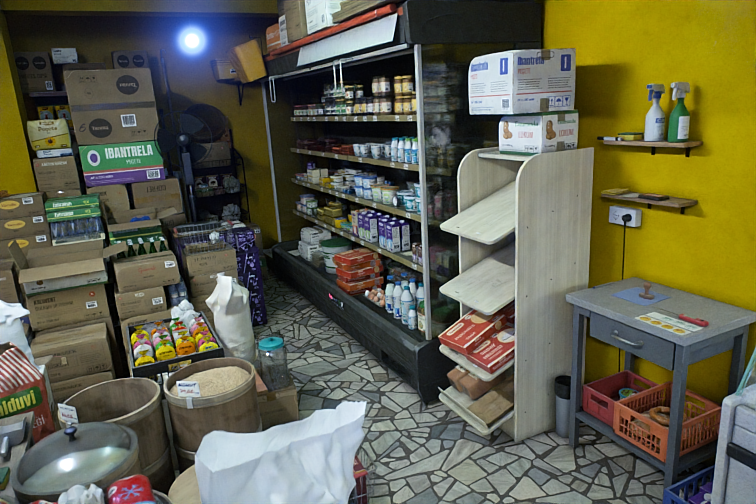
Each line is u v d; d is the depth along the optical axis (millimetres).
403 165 3486
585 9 2764
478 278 2915
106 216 4257
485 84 2640
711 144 2310
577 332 2601
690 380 2586
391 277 3794
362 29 3081
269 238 6535
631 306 2392
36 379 2450
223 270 4067
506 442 2847
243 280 4456
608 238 2877
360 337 4046
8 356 2383
